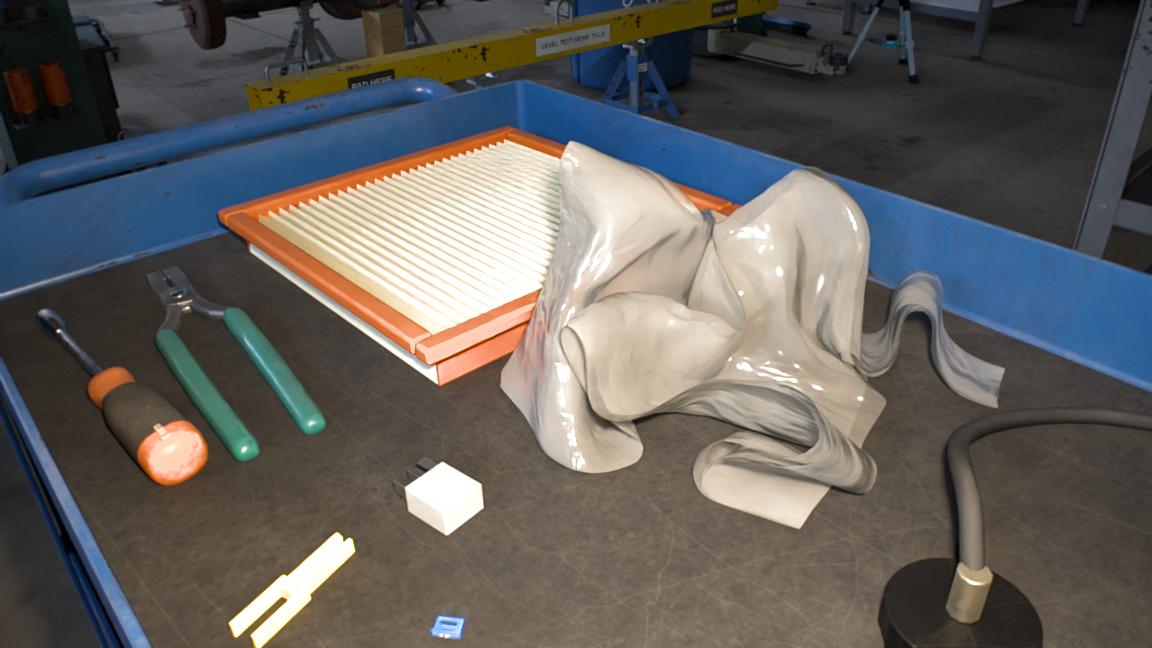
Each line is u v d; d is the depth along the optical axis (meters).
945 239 0.509
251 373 0.477
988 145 3.151
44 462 0.321
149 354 0.496
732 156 0.614
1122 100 1.273
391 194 0.631
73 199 0.568
